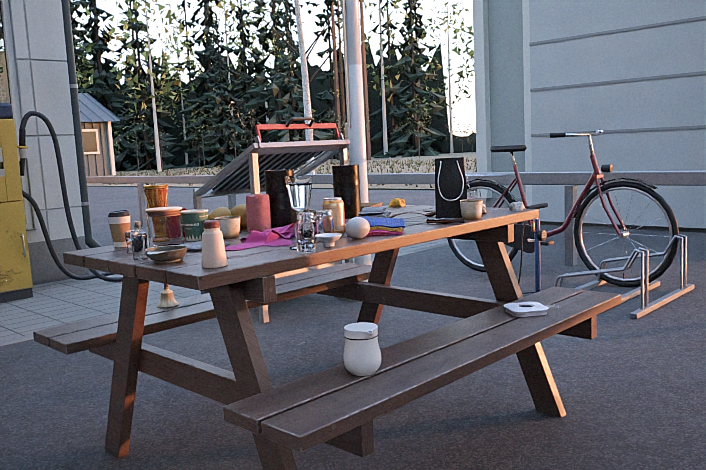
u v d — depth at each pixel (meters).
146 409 2.703
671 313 3.736
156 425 2.537
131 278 2.043
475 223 2.287
